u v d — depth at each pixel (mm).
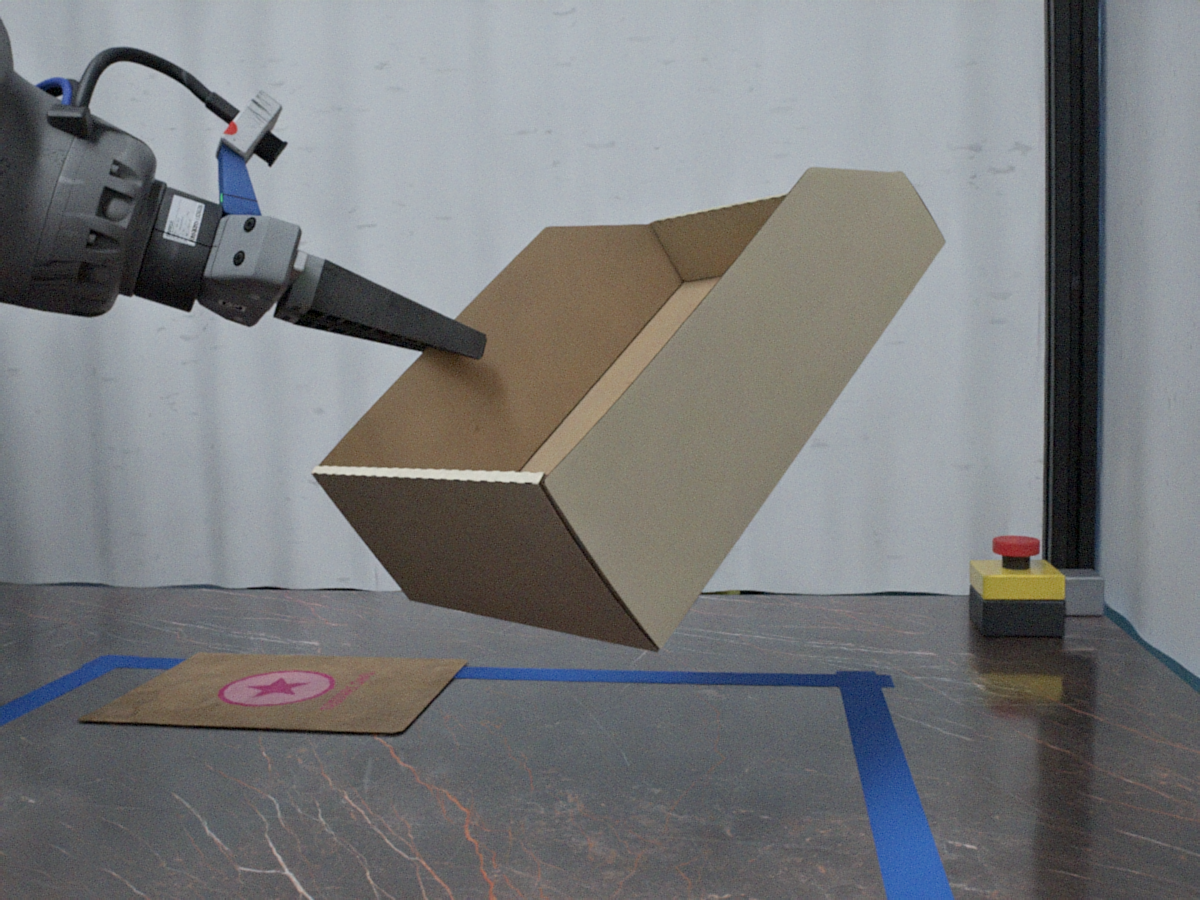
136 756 705
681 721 751
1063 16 982
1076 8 988
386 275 1153
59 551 1261
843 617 1019
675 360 459
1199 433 802
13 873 543
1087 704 756
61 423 1246
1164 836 551
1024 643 913
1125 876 512
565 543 438
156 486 1221
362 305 589
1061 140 993
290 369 1178
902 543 1111
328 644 971
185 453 1224
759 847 559
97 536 1249
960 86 1047
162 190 550
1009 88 1045
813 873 529
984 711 751
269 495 1207
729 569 1142
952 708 759
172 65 568
